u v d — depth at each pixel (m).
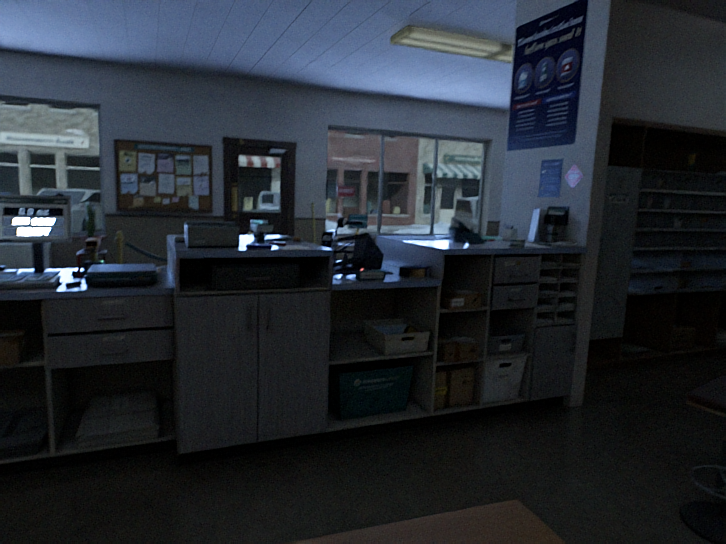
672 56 4.416
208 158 7.534
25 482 2.388
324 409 2.759
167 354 2.565
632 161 4.156
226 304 2.471
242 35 5.465
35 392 2.862
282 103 7.835
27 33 5.663
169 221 7.471
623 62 4.217
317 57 6.230
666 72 4.418
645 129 4.046
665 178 4.237
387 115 8.523
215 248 2.497
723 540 2.116
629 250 4.159
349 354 2.900
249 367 2.563
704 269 4.571
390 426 3.030
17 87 6.532
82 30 5.485
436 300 2.962
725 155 5.031
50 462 2.505
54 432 2.455
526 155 3.820
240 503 2.285
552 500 2.392
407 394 3.080
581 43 3.313
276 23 5.044
